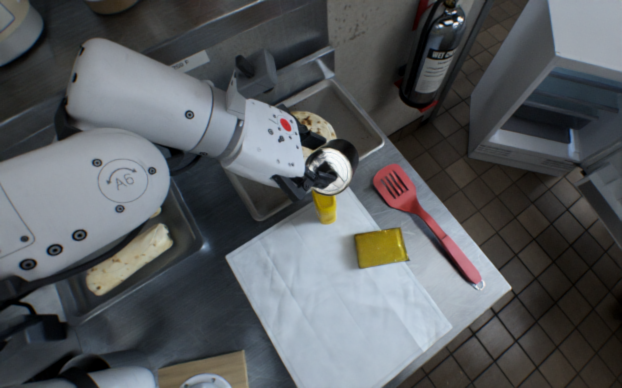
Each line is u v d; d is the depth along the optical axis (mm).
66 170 168
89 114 219
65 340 668
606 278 1557
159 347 591
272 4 331
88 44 213
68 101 214
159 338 598
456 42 878
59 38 294
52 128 535
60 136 214
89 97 211
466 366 1386
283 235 685
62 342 666
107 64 213
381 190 719
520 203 1705
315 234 689
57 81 272
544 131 1640
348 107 822
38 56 284
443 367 1382
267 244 676
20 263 155
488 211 1681
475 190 1727
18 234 152
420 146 1824
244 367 575
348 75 988
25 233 154
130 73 225
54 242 166
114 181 186
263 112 358
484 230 1639
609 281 1551
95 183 178
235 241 678
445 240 662
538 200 1716
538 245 1617
